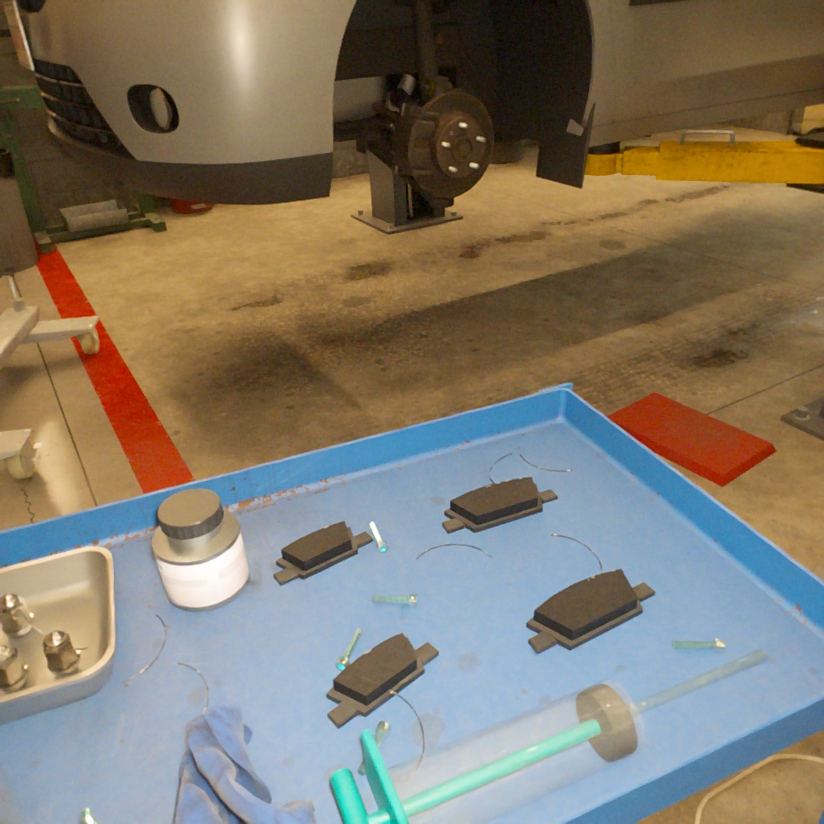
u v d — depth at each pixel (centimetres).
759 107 235.9
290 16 146.6
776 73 228.4
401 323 314.0
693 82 211.3
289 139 158.9
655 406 238.6
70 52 162.6
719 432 223.5
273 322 320.8
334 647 55.4
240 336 309.1
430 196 194.6
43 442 240.6
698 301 321.4
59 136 201.7
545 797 44.5
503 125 229.4
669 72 203.9
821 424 227.2
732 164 207.2
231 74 148.0
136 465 226.2
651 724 48.5
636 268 361.1
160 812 44.7
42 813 44.9
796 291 326.7
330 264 385.9
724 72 215.7
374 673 51.1
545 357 279.8
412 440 75.9
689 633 55.1
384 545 64.0
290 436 237.6
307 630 56.9
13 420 254.3
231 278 373.2
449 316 318.4
